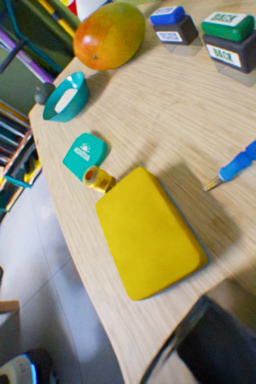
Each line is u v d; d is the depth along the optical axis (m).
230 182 0.158
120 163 0.248
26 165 2.398
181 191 0.182
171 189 0.190
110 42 0.284
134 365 0.129
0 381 0.965
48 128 0.443
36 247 1.742
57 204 0.291
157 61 0.301
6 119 1.778
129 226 0.159
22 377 0.923
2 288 1.824
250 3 0.234
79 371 0.951
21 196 2.394
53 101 0.426
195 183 0.177
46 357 1.049
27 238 1.904
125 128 0.272
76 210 0.258
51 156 0.370
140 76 0.309
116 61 0.320
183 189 0.182
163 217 0.145
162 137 0.225
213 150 0.180
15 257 1.906
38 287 1.487
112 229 0.168
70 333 1.101
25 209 2.182
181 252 0.125
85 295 1.187
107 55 0.304
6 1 0.806
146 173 0.175
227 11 0.257
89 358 0.950
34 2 1.189
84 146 0.297
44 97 0.485
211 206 0.159
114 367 0.855
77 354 1.003
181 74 0.253
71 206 0.268
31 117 0.577
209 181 0.170
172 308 0.136
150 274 0.130
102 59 0.315
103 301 0.174
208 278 0.133
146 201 0.161
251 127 0.165
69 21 1.113
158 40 0.333
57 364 1.050
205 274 0.136
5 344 1.416
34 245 1.775
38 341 1.220
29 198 2.228
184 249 0.125
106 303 0.171
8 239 2.169
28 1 1.267
